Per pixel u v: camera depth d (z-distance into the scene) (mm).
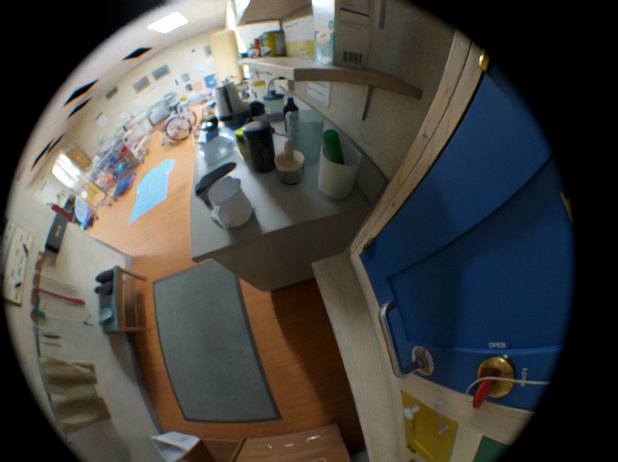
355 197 427
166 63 1408
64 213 452
